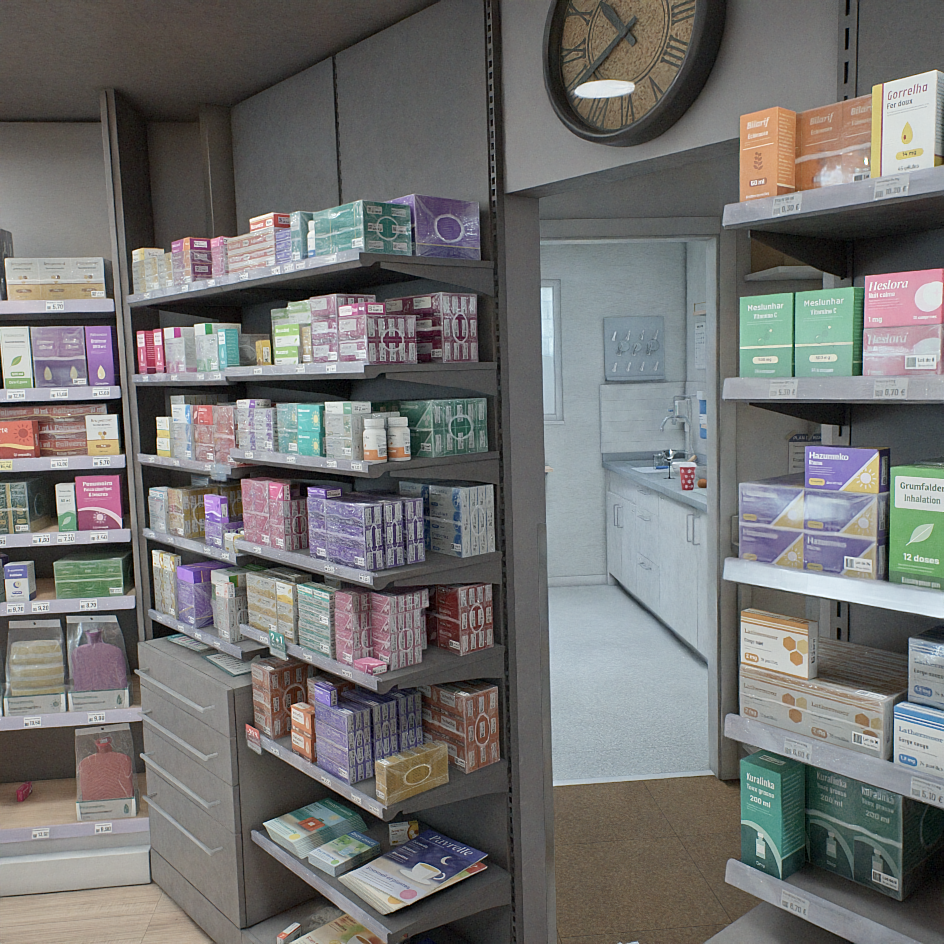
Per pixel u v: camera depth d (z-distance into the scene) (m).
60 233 3.145
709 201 3.373
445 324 2.046
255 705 2.453
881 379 1.135
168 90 2.823
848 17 1.455
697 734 4.036
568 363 6.641
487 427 2.182
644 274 6.628
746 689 1.348
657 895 2.835
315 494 2.129
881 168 1.134
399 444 1.991
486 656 2.167
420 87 2.254
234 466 2.420
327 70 2.546
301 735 2.278
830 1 1.505
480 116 2.103
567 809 3.393
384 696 2.227
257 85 2.796
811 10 1.530
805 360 1.232
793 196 1.200
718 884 2.885
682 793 3.492
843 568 1.218
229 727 2.445
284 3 2.187
